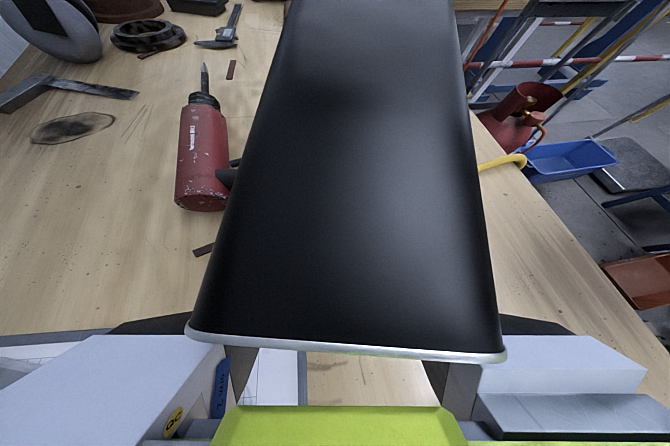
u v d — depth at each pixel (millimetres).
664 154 1483
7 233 201
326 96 54
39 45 290
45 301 175
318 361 163
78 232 204
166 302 178
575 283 199
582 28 1798
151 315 173
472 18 2436
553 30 2369
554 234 223
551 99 822
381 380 159
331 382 157
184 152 198
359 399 153
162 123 278
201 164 193
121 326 65
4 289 178
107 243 200
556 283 199
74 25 287
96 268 189
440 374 66
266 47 379
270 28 413
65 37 289
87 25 300
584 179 1345
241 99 308
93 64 334
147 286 183
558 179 1297
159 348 54
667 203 1026
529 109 902
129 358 51
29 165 238
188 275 189
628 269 1067
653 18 819
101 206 218
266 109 53
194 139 205
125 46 344
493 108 927
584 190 1304
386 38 62
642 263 1086
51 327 166
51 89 302
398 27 64
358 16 66
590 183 1331
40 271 186
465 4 786
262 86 324
